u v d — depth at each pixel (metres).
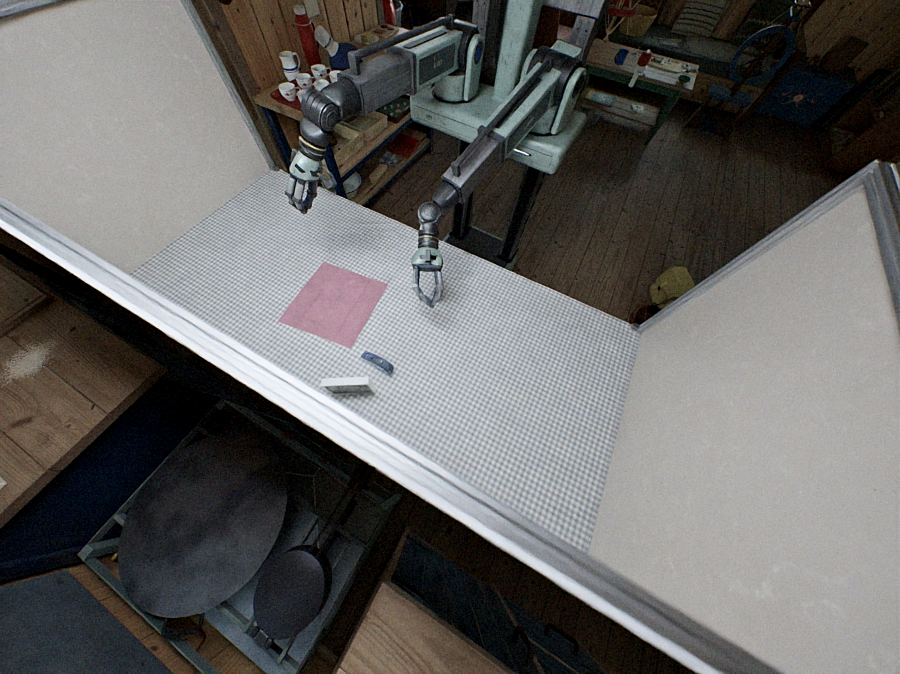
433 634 0.541
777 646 0.306
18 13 0.607
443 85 0.956
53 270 1.774
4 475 0.678
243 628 0.735
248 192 1.179
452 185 0.781
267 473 0.889
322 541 0.943
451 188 0.777
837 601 0.282
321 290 0.974
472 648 0.534
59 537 0.813
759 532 0.371
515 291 1.008
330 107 0.609
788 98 2.992
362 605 1.211
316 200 1.175
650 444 0.650
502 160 0.835
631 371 0.888
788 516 0.350
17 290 0.880
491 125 0.753
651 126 2.763
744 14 2.936
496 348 0.905
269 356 0.861
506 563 1.296
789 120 3.104
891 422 0.306
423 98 1.002
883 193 0.407
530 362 0.888
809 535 0.324
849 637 0.264
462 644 0.536
